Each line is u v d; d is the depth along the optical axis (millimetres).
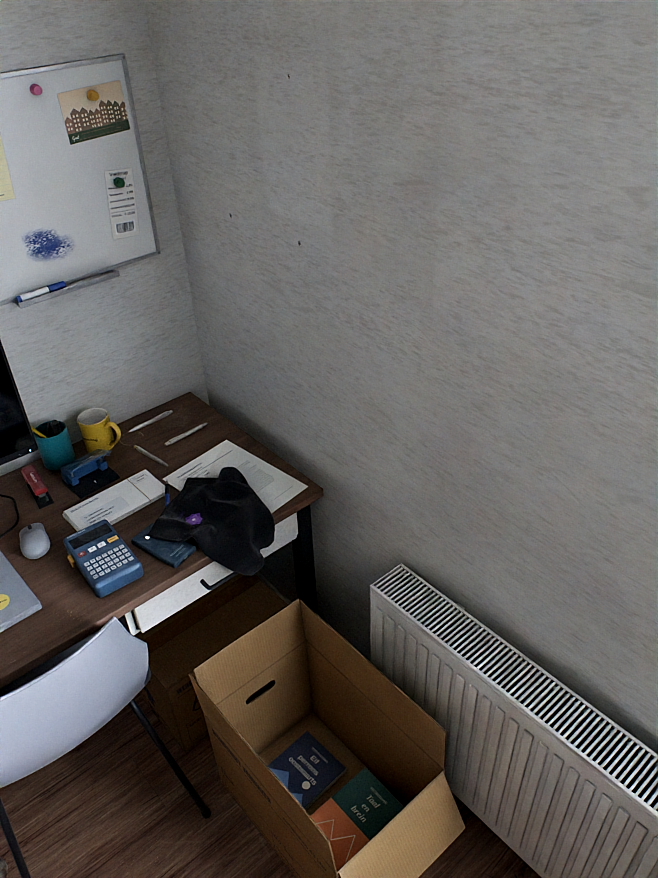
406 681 1613
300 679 1898
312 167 1324
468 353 1216
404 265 1246
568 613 1296
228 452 1815
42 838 1764
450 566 1524
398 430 1463
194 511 1622
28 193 1524
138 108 1612
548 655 1392
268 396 1834
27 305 1592
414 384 1362
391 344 1364
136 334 1870
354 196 1270
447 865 1681
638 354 966
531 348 1105
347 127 1210
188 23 1430
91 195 1618
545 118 925
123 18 1505
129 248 1738
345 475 1702
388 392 1435
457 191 1087
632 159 859
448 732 1560
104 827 1782
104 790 1861
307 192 1366
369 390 1482
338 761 1883
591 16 824
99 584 1414
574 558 1225
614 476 1085
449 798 1541
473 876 1658
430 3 983
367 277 1336
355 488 1692
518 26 899
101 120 1558
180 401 2019
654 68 795
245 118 1418
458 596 1548
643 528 1083
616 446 1058
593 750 1292
